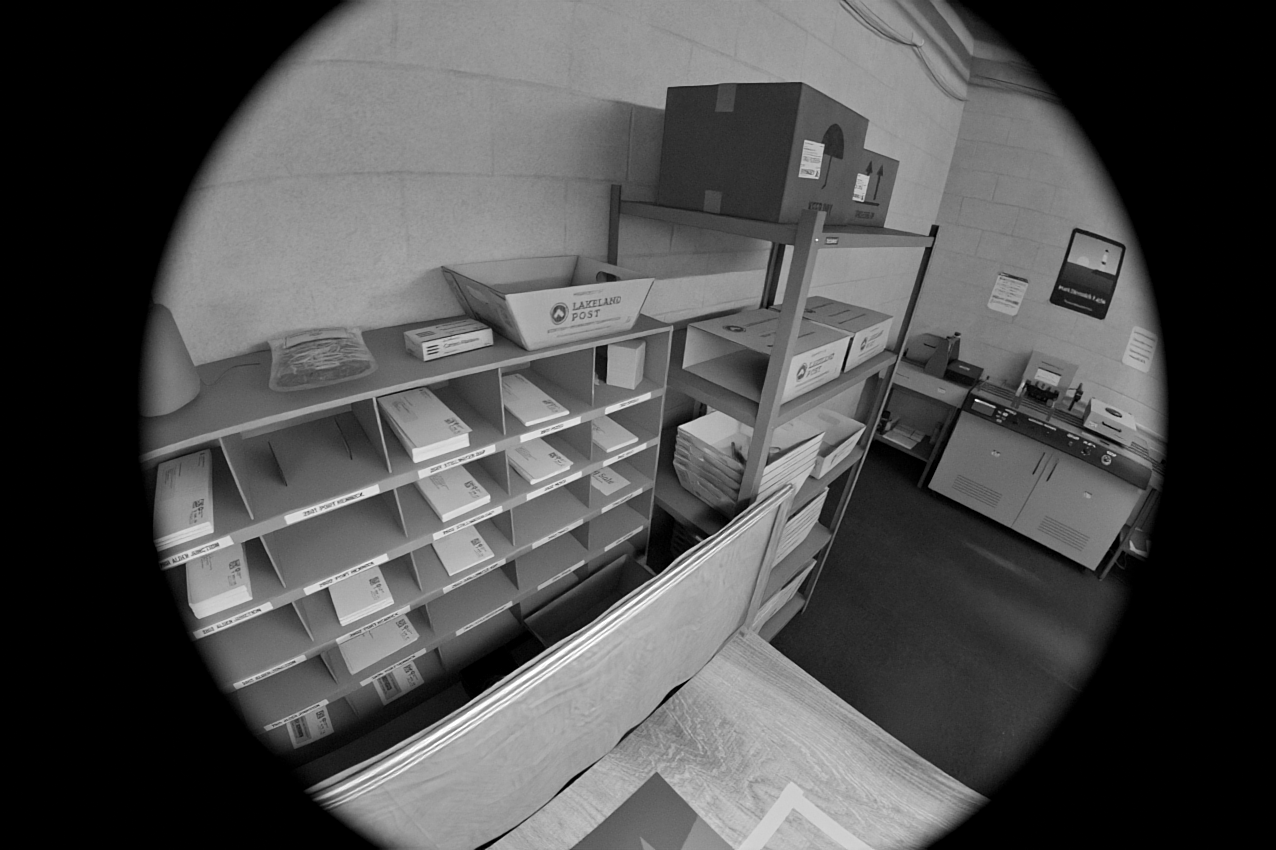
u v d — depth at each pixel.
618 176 1.197
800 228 0.840
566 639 0.660
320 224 0.775
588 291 0.897
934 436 3.441
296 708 0.772
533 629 1.171
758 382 1.229
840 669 1.987
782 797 0.908
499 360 0.818
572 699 0.755
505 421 0.952
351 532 0.827
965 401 2.879
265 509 0.642
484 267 1.012
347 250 0.828
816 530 2.021
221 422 0.551
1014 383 3.141
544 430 0.952
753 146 0.922
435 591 0.915
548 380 1.153
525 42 0.884
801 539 1.912
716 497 1.320
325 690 0.822
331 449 0.802
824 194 1.044
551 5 0.880
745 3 1.226
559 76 0.969
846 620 2.241
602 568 1.316
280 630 0.770
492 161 0.954
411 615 1.018
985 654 2.062
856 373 1.371
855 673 1.970
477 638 1.150
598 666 0.763
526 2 0.844
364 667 0.875
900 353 1.585
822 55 1.569
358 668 0.870
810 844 0.814
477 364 0.793
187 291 0.652
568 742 0.825
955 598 2.398
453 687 1.064
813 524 1.930
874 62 1.833
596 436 1.206
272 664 0.705
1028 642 2.118
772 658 1.234
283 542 0.778
